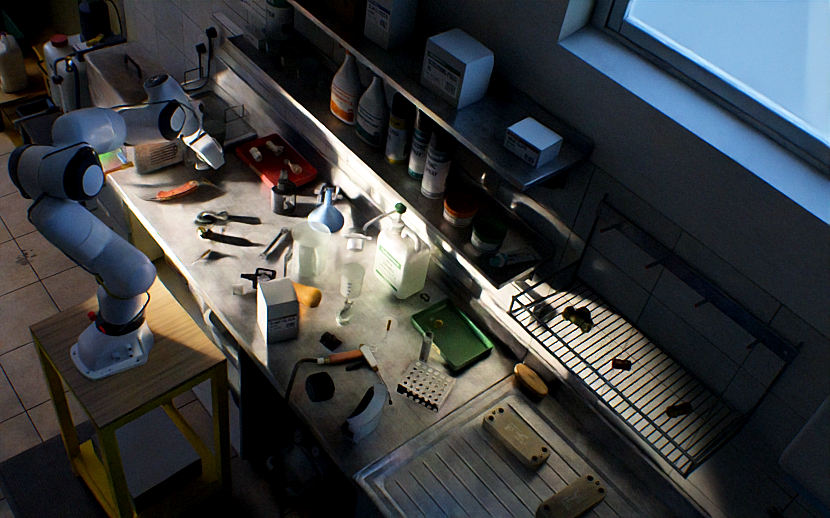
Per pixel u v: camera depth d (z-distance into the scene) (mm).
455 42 1862
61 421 2575
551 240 2046
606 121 1773
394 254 2355
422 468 2054
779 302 1599
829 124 1507
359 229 2555
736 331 1707
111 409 2138
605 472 2115
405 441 2095
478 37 1983
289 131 2870
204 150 2230
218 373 2324
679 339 1840
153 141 2130
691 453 1946
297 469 2656
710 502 1958
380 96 2172
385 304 2422
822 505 1603
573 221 1960
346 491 2943
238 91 3063
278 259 2493
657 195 1741
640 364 1969
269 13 2485
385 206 2596
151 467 2625
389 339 2328
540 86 1885
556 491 2060
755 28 1549
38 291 3394
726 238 1646
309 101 2381
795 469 1558
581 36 1804
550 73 1846
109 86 2527
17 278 3426
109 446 2174
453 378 2211
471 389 2243
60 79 3252
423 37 2099
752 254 1613
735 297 1677
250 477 2930
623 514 2042
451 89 1869
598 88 1756
